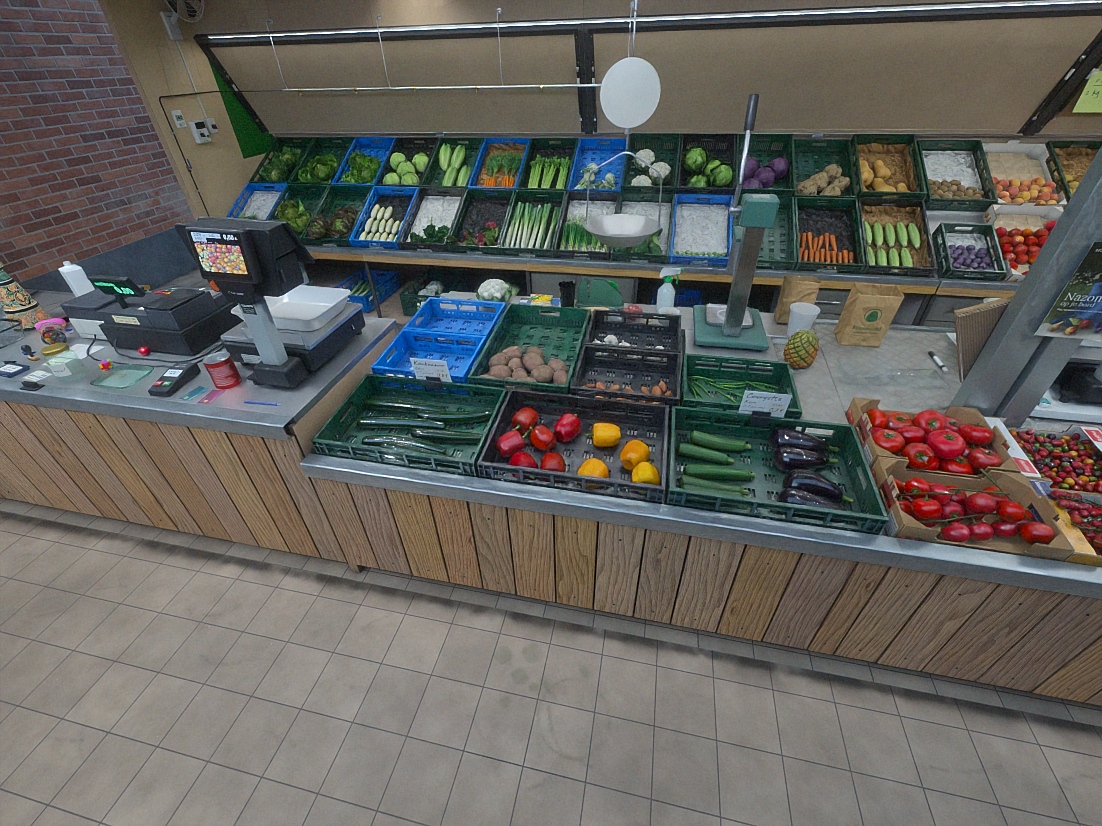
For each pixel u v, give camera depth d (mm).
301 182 4115
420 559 1897
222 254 1463
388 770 1528
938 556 1317
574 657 1797
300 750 1578
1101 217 1309
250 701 1702
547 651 1818
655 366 2030
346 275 4987
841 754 1533
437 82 3678
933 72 3043
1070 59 2859
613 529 1548
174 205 4935
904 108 3266
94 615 1982
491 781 1498
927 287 3033
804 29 2955
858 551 1357
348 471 1647
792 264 3152
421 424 1823
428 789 1486
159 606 2007
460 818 1428
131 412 1718
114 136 4333
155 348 1988
